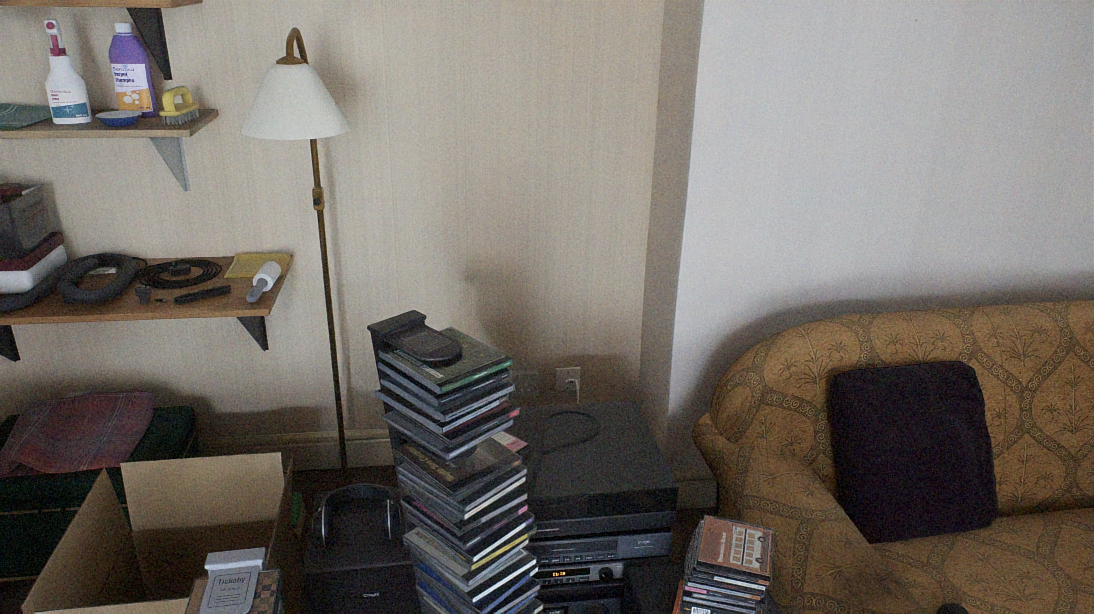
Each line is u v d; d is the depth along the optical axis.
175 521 2.031
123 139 2.228
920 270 2.349
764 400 1.909
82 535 1.780
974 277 2.385
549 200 2.470
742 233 2.222
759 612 1.396
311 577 1.555
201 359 2.523
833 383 1.851
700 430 2.045
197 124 2.029
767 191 2.181
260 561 1.214
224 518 2.050
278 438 2.660
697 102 2.055
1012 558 1.790
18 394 2.485
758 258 2.260
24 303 2.009
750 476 1.820
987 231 2.328
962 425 1.833
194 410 2.590
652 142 2.441
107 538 1.892
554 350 2.684
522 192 2.448
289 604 1.998
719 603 1.340
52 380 2.482
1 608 2.118
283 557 1.951
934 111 2.155
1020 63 2.134
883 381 1.835
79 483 2.035
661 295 2.430
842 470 1.827
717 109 2.070
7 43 2.093
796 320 2.360
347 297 2.507
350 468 2.732
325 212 2.389
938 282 2.375
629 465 1.652
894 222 2.273
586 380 2.748
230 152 2.281
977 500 1.813
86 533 1.799
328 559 1.599
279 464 2.025
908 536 1.811
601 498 1.645
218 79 2.199
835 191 2.209
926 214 2.277
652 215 2.499
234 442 2.641
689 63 2.082
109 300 2.076
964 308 2.063
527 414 1.830
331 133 1.801
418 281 2.518
